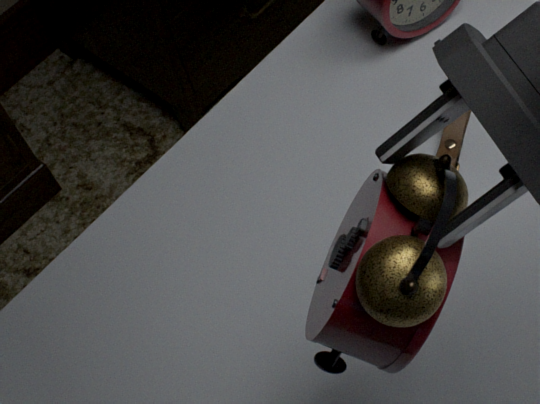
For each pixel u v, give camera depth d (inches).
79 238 34.48
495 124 19.51
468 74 19.77
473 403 29.80
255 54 72.31
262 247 33.65
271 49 73.73
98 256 33.98
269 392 30.54
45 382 31.36
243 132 36.66
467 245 33.04
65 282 33.48
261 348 31.44
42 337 32.32
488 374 30.30
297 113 36.98
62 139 74.39
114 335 32.14
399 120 36.39
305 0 74.25
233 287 32.83
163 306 32.62
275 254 33.45
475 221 20.21
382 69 37.92
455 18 39.17
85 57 79.19
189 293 32.83
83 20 70.32
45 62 79.23
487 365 30.48
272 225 34.14
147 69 68.81
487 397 29.87
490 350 30.76
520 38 19.53
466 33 20.08
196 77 67.66
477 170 34.79
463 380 30.25
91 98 76.57
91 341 32.08
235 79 71.78
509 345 30.81
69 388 31.17
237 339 31.70
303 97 37.42
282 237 33.82
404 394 30.15
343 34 39.16
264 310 32.23
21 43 76.57
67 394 31.06
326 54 38.61
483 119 19.60
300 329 31.72
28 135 74.89
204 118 37.21
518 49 19.54
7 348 32.18
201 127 36.97
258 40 71.60
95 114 75.57
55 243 68.92
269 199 34.79
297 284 32.70
